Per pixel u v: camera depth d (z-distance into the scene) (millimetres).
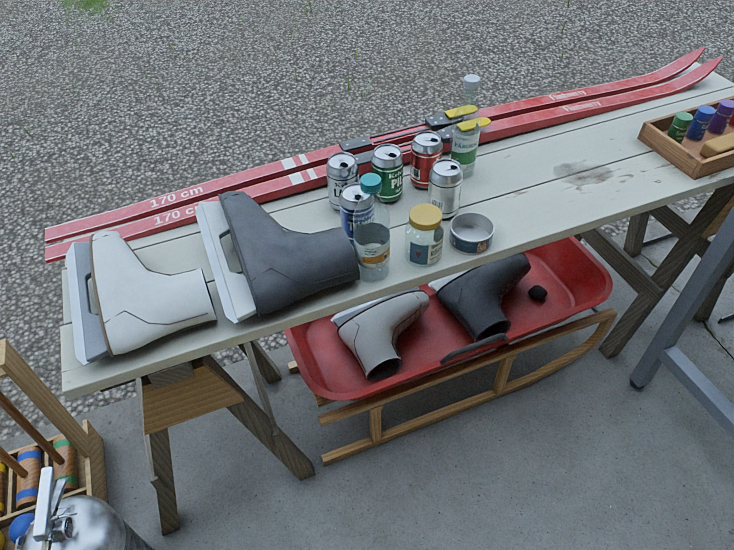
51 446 1399
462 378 1723
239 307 934
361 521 1439
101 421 1652
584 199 1171
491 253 1071
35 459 1475
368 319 1471
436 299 1618
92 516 1069
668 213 1784
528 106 1374
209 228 1042
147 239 1119
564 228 1112
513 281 1566
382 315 1469
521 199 1176
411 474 1520
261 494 1493
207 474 1534
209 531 1431
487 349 1466
